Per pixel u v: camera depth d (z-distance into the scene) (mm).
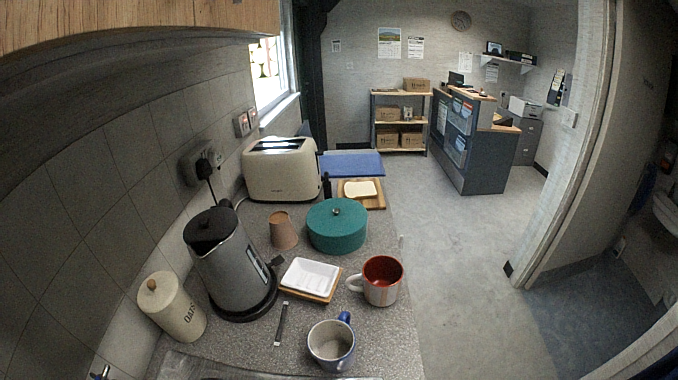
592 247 1172
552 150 2518
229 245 384
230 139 845
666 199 784
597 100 673
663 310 577
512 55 2575
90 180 254
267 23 430
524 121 2619
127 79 326
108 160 299
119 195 330
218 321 439
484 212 2156
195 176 565
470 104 2021
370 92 3033
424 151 3384
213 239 369
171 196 507
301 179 769
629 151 747
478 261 1657
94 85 240
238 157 919
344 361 323
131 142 361
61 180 186
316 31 2566
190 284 517
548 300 1244
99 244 265
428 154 3296
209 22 224
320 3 2366
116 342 242
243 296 426
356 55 2795
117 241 314
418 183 2645
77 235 215
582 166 849
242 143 955
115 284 287
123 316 285
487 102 1864
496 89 2987
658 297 745
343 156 1126
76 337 154
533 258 1222
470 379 934
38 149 135
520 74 2820
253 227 720
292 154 728
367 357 389
